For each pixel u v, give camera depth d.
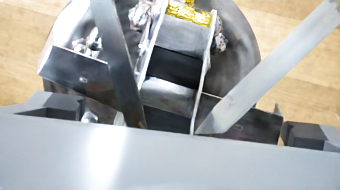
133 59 0.233
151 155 0.117
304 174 0.117
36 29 0.447
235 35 0.230
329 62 0.418
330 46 0.413
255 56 0.235
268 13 0.411
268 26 0.415
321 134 0.170
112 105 0.183
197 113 0.185
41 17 0.442
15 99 0.476
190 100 0.177
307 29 0.151
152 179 0.107
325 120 0.437
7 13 0.446
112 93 0.181
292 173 0.117
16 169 0.105
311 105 0.434
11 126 0.123
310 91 0.429
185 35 0.179
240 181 0.111
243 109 0.154
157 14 0.180
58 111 0.166
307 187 0.112
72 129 0.125
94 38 0.182
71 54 0.176
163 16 0.177
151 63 0.176
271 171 0.117
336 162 0.125
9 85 0.472
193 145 0.125
